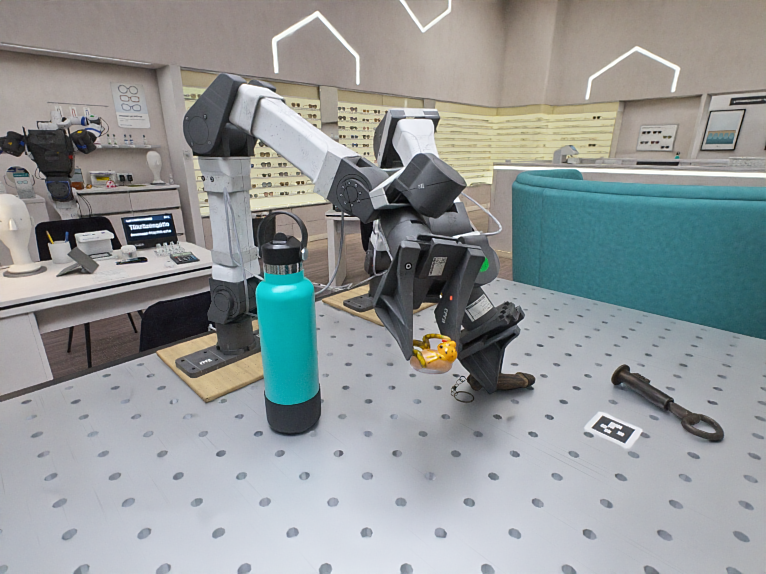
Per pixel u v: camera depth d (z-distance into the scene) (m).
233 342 0.710
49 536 0.405
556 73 7.756
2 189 3.606
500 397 0.625
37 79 3.700
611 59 7.190
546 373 0.691
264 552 0.387
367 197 0.505
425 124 0.698
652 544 0.396
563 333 0.840
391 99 6.300
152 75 4.305
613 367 0.710
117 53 3.762
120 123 4.201
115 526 0.415
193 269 1.925
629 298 1.179
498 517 0.423
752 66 6.006
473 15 7.140
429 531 0.408
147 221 2.190
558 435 0.543
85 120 3.372
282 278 0.482
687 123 6.943
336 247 3.663
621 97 7.210
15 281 1.685
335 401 0.615
